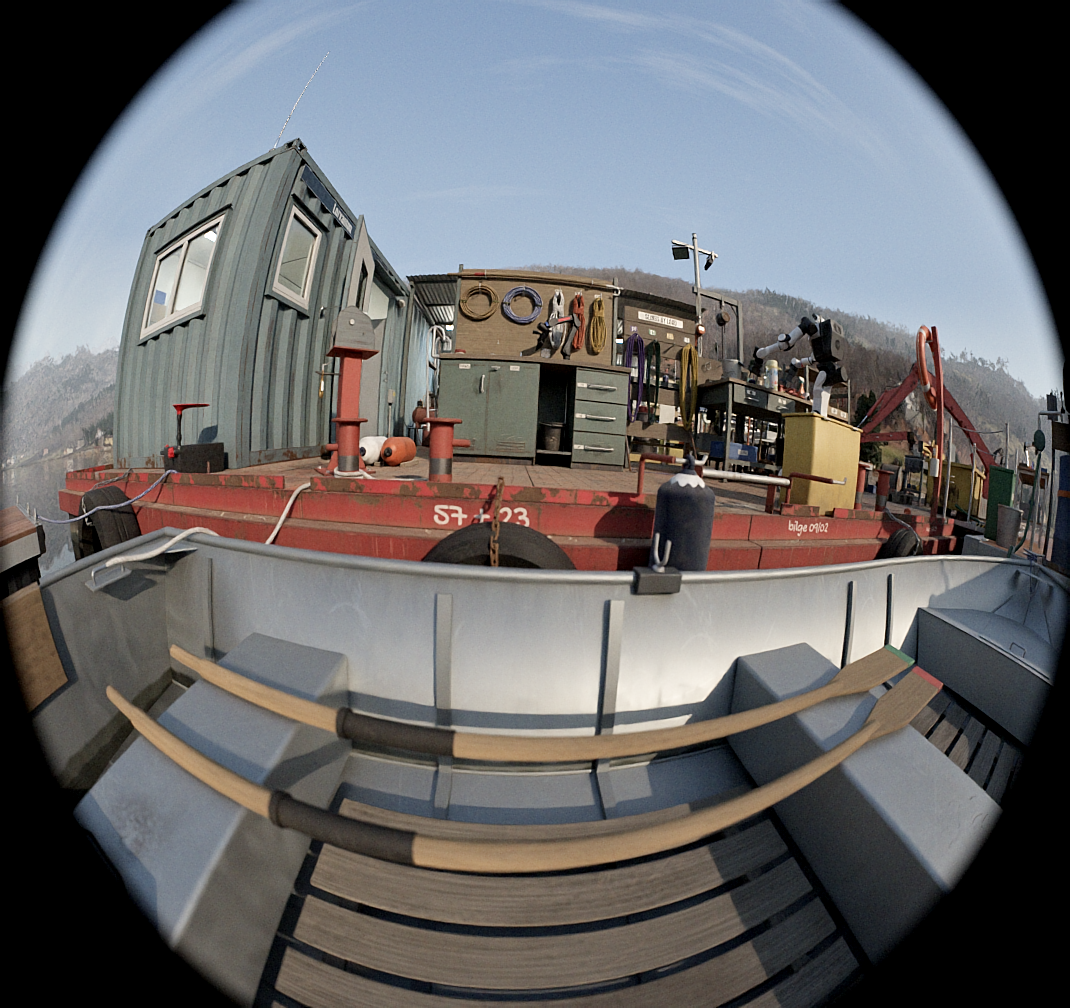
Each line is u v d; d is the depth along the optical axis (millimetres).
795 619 827
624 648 774
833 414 2940
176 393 1530
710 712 771
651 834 311
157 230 1127
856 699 503
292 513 1090
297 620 695
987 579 558
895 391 5745
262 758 344
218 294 1436
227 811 219
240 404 1623
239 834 207
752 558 1139
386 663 712
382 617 725
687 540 906
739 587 820
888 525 1319
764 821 454
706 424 7889
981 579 593
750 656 780
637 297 4970
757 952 164
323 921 220
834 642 832
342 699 645
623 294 4957
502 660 743
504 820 585
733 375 2650
